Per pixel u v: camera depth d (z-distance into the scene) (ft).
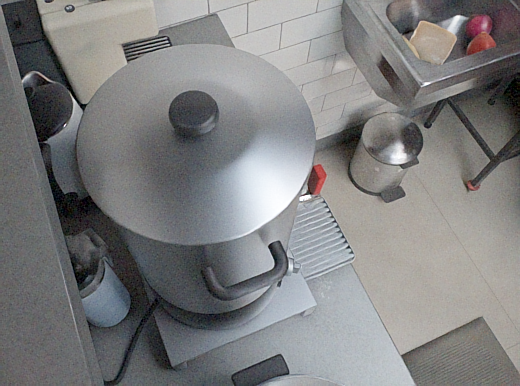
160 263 1.595
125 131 1.446
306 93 5.330
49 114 2.477
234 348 2.680
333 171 6.571
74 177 2.775
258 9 3.965
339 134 6.517
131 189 1.377
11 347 1.032
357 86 5.634
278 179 1.406
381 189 6.250
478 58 3.758
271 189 1.392
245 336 2.710
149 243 1.434
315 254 2.921
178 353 2.476
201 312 2.147
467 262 6.022
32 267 1.111
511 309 5.768
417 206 6.355
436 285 5.886
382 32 3.866
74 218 3.013
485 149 5.924
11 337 1.041
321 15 4.333
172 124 1.379
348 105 5.934
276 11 4.066
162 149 1.409
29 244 1.136
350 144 6.768
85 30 2.800
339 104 5.827
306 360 2.658
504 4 4.117
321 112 5.822
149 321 2.739
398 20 4.237
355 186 6.453
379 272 5.948
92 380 1.016
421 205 6.363
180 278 1.694
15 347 1.032
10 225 1.156
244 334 2.523
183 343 2.498
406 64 3.718
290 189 1.404
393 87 3.998
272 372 2.222
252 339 2.703
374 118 5.849
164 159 1.395
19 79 1.463
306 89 5.262
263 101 1.508
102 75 3.152
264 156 1.420
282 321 2.750
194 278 1.670
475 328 5.647
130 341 2.689
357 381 2.613
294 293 2.623
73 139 2.590
